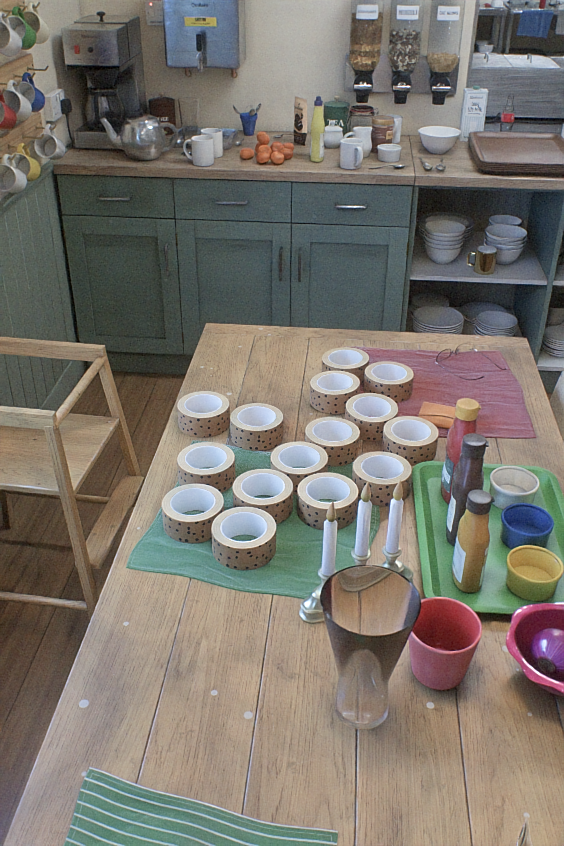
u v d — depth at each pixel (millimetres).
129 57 3149
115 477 2921
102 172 3042
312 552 1453
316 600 1303
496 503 1555
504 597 1357
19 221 2804
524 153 3085
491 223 3444
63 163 3045
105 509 2307
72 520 2030
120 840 1008
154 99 3363
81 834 1013
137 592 1368
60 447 1958
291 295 3254
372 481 1544
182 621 1314
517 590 1354
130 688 1202
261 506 1487
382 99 3385
